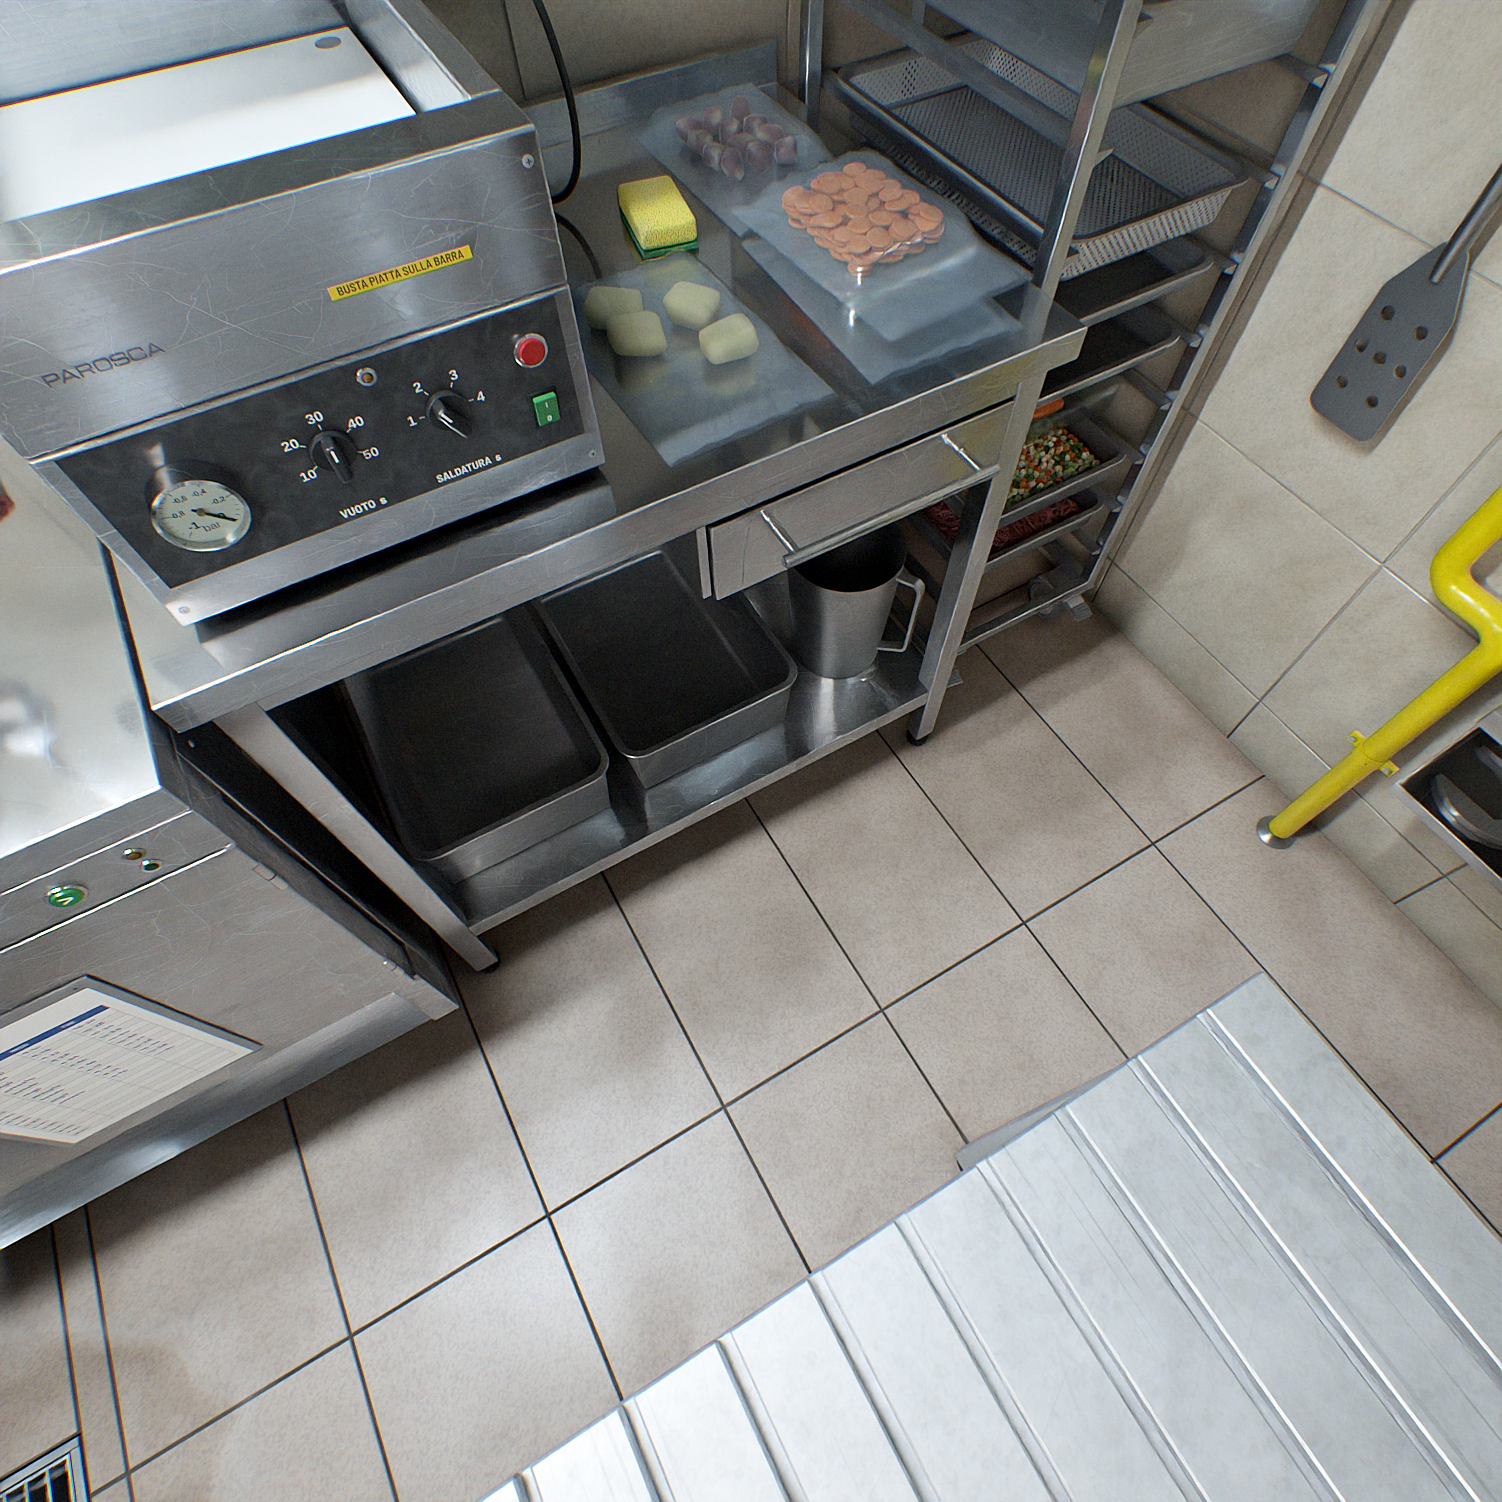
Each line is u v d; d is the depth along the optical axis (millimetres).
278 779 865
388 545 767
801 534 1000
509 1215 1309
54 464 582
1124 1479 437
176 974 859
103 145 704
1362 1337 466
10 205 659
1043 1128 520
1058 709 1762
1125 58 820
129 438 593
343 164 549
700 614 1639
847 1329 480
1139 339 1322
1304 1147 525
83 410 566
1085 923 1532
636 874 1588
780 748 1489
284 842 890
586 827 1416
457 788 1454
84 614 751
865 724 1513
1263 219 1119
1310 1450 442
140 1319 1246
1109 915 1539
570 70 1132
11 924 693
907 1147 1351
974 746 1719
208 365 584
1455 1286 478
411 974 1144
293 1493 1146
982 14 981
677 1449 445
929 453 1007
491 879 1371
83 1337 1236
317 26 809
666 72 1156
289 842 903
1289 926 1526
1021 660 1825
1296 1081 533
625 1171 1338
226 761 835
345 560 756
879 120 1162
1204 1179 506
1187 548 1595
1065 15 889
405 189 564
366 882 1138
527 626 1441
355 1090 1402
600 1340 1229
